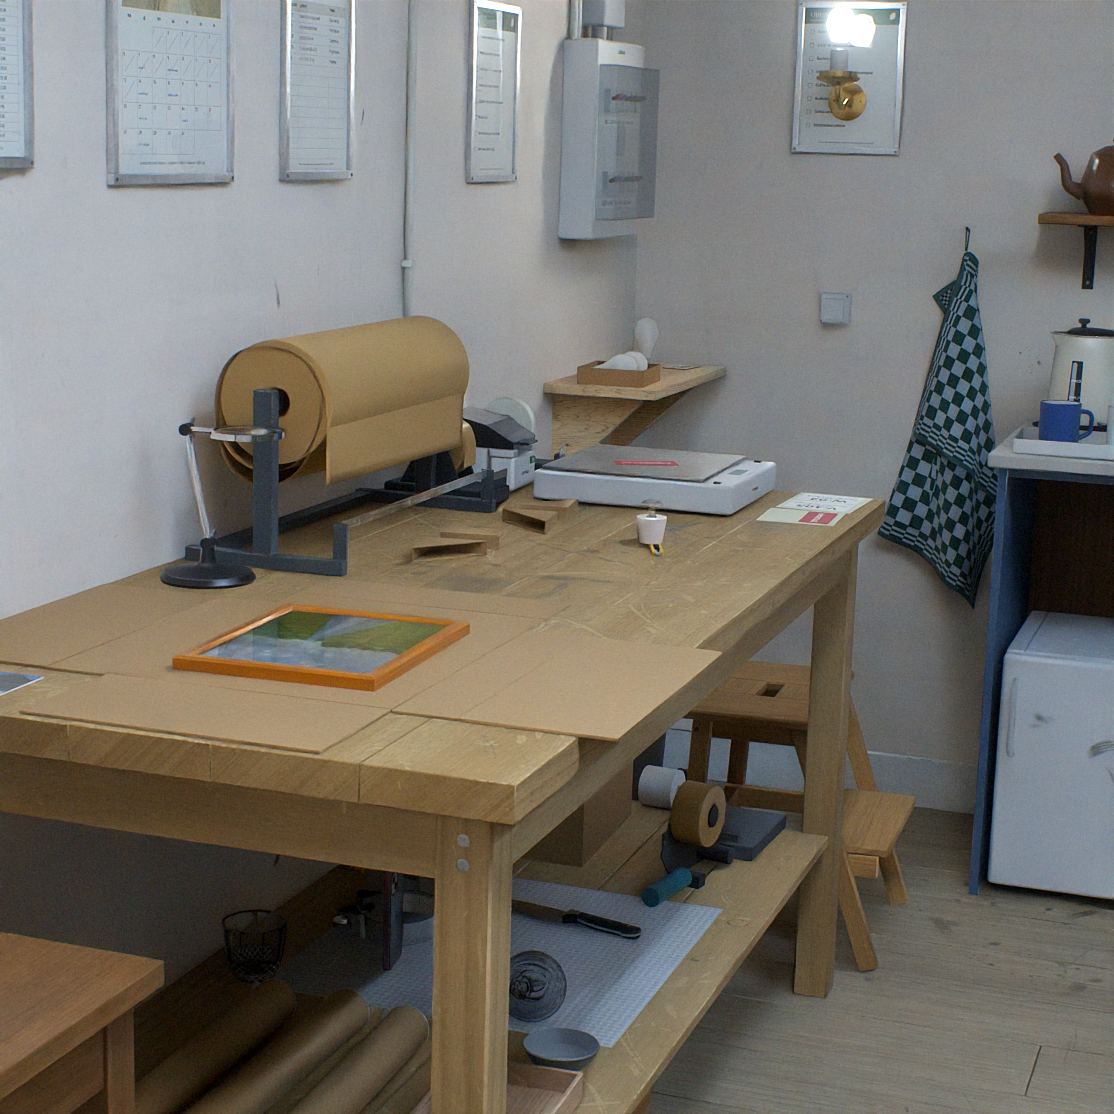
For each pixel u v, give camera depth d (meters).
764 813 3.719
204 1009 2.879
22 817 2.664
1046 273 4.568
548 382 4.356
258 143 3.091
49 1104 1.834
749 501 3.525
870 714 4.866
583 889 3.386
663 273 4.852
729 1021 3.635
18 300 2.552
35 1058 1.757
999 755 4.233
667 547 3.162
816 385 4.778
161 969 1.948
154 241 2.840
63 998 1.859
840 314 4.696
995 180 4.570
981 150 4.569
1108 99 4.464
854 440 4.770
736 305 4.808
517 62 4.013
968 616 4.752
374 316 3.531
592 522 3.347
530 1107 2.607
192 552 2.951
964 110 4.567
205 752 2.087
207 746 2.085
